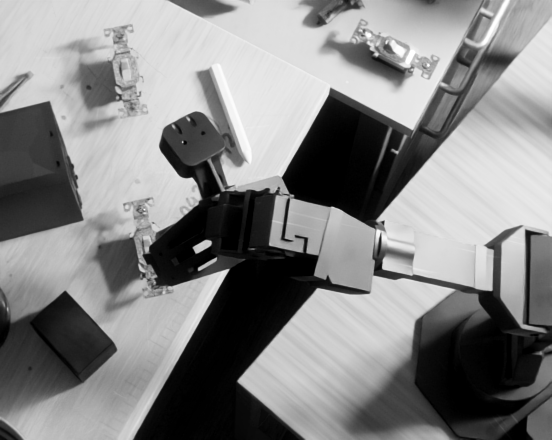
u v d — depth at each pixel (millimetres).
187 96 1585
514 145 1875
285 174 2257
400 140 1873
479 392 1715
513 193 1857
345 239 1248
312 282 1265
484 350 1718
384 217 1843
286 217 1220
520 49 2583
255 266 2282
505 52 2581
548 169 1867
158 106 1581
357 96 1719
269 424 2390
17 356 1502
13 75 1585
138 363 1504
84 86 1584
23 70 1587
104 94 1582
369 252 1260
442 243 1317
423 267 1299
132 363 1504
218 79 1577
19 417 1485
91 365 1462
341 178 2132
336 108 1878
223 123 1578
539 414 1727
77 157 1562
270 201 1220
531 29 2595
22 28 1600
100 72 1589
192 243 1311
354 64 1730
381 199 2168
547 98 1894
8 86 1581
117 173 1559
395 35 1742
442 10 1753
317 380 1784
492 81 2565
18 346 1505
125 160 1563
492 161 1868
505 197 1855
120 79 1557
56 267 1529
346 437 1766
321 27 1741
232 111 1568
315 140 2036
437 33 1744
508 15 2601
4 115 1413
